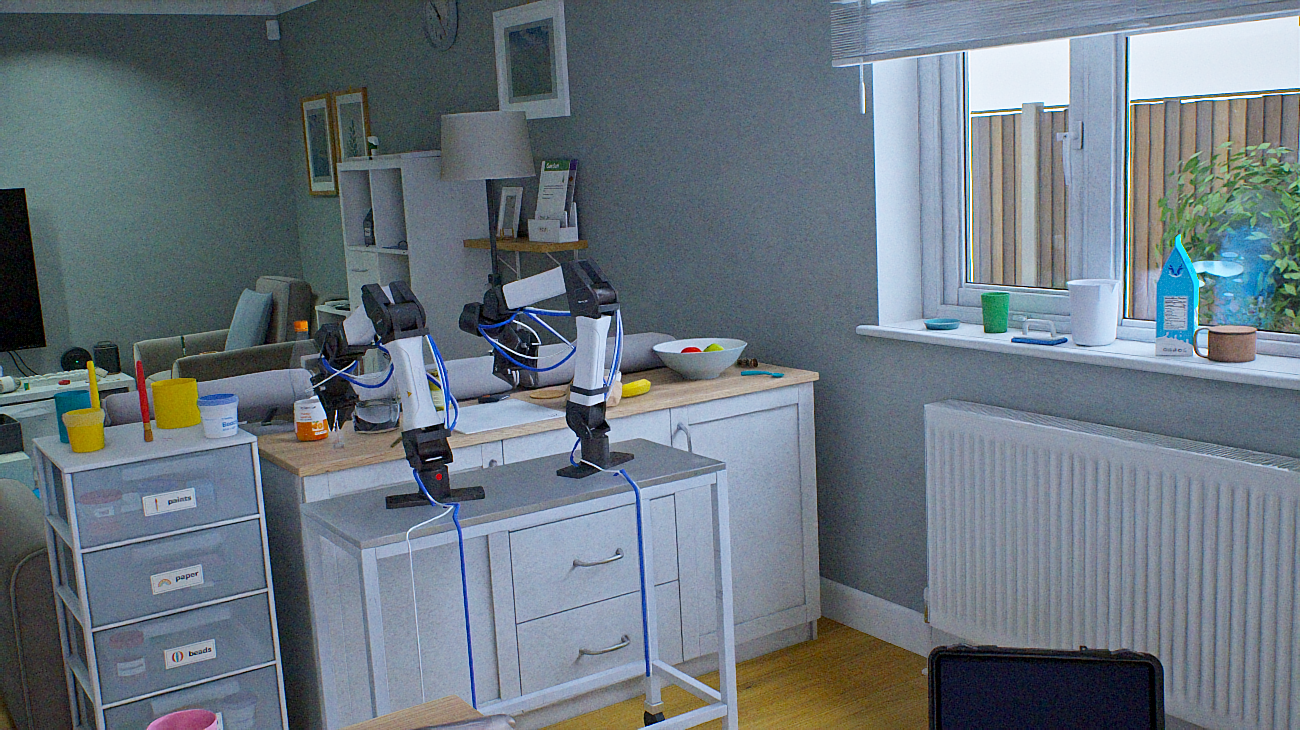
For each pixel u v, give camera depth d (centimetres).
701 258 427.6
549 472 283.5
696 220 426.9
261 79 736.7
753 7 387.3
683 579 347.8
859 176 359.8
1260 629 263.0
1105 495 290.6
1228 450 271.4
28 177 676.1
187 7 709.0
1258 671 265.2
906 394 356.6
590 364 279.2
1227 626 269.7
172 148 714.2
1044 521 305.9
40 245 682.9
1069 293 310.3
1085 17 283.7
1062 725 262.2
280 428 331.9
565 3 475.8
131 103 699.8
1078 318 308.1
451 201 531.3
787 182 385.8
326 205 713.6
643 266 457.3
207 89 721.0
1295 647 256.7
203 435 284.5
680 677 308.4
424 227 526.0
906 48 324.0
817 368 386.4
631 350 381.4
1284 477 253.5
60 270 689.7
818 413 389.0
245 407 324.9
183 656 277.4
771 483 362.2
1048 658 267.3
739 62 396.5
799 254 385.9
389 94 620.7
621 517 334.3
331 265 720.5
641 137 446.8
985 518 320.8
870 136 354.0
